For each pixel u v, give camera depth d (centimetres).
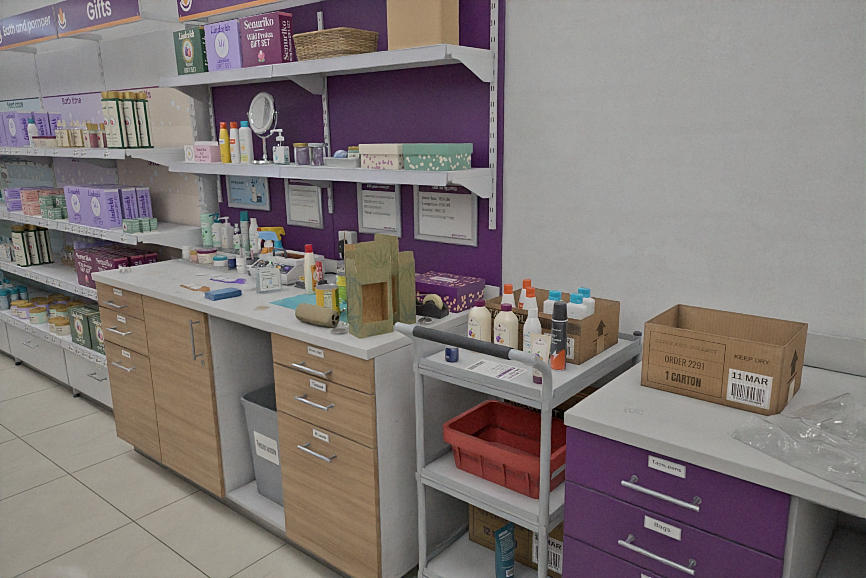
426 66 232.2
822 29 157.2
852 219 160.5
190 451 266.1
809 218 166.2
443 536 225.3
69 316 365.5
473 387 170.8
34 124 377.2
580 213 206.4
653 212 191.3
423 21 204.7
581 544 150.4
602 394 154.2
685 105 179.9
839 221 162.3
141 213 341.7
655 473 134.8
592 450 143.5
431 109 234.5
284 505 228.0
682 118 181.1
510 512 171.5
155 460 305.6
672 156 184.8
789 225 169.4
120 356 291.8
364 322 200.3
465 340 160.1
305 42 237.9
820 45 158.0
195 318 242.8
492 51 212.0
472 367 178.5
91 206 338.7
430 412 209.4
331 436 202.7
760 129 169.4
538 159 212.3
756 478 120.8
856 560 158.6
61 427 346.6
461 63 222.4
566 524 152.0
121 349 289.7
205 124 326.0
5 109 473.2
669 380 154.0
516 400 162.4
